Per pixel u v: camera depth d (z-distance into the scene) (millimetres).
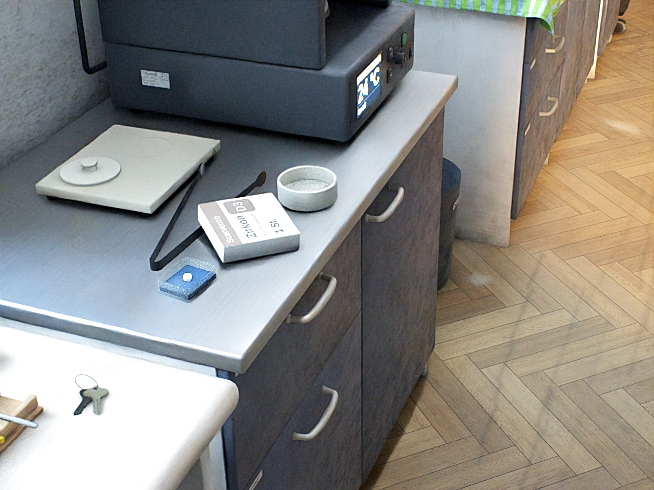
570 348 2717
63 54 2022
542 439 2417
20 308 1494
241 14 1853
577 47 3688
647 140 3787
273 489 1660
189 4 1882
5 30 1848
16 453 1197
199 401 1271
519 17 2801
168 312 1473
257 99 1926
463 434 2437
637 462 2347
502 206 3097
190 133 1989
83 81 2101
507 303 2900
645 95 4142
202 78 1949
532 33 2814
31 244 1641
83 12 2059
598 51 4240
